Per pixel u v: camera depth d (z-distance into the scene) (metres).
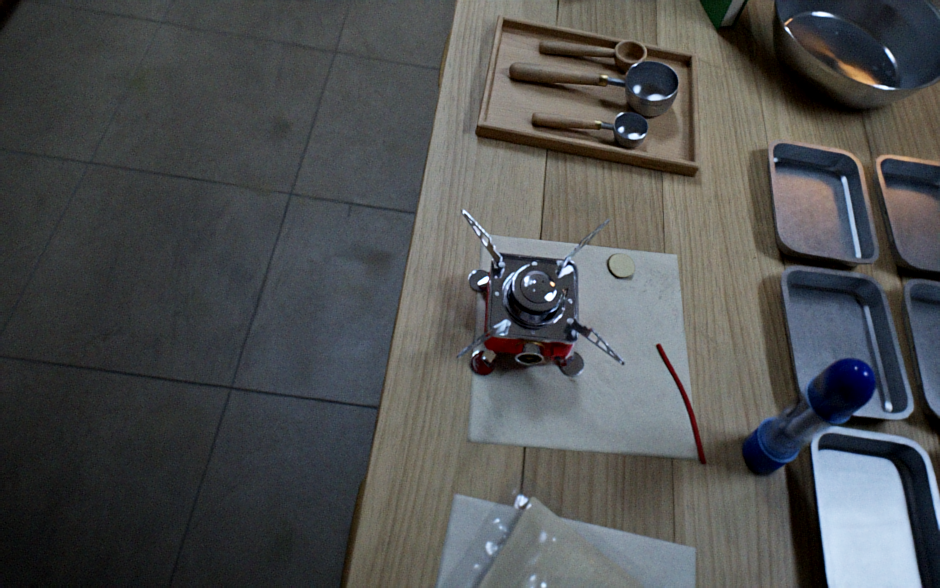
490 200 0.920
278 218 1.826
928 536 0.756
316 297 1.726
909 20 1.165
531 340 0.766
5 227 1.709
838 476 0.788
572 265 0.822
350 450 1.549
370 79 2.116
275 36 2.154
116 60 2.022
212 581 1.383
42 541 1.379
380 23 2.244
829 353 0.869
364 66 2.140
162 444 1.502
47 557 1.366
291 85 2.062
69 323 1.609
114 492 1.441
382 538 0.692
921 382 0.837
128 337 1.611
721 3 1.134
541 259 0.818
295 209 1.847
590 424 0.781
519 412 0.777
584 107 1.022
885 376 0.859
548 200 0.933
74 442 1.480
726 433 0.798
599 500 0.740
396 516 0.705
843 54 1.166
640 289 0.881
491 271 0.800
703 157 1.009
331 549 1.442
